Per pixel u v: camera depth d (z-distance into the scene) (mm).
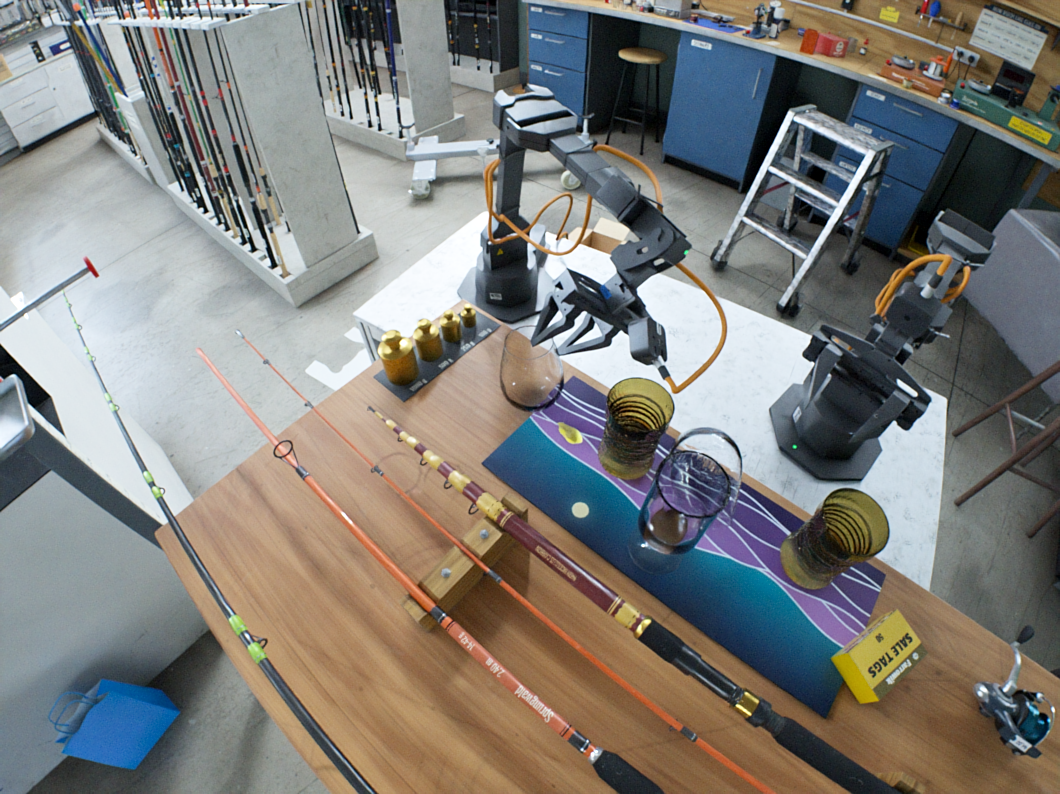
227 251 2531
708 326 986
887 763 393
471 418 687
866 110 2040
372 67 2828
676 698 457
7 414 430
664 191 2831
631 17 2504
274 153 1736
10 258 2708
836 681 451
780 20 2136
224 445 1718
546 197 2779
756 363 921
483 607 524
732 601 517
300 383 1907
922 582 633
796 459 775
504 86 4027
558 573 494
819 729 424
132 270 2474
